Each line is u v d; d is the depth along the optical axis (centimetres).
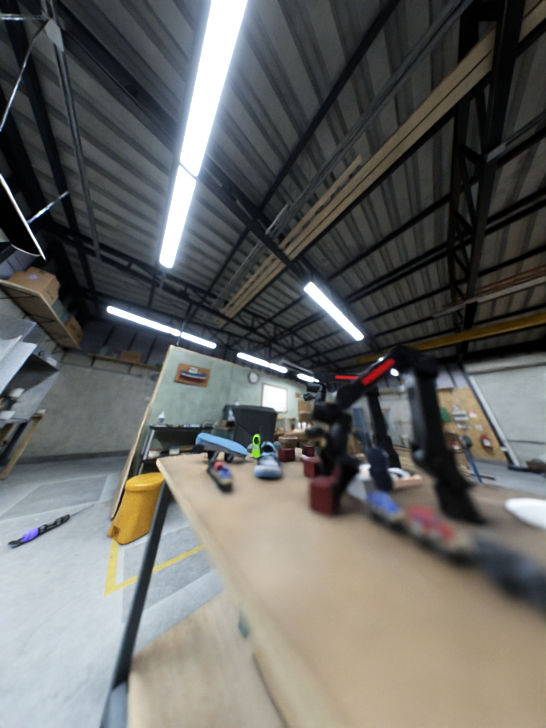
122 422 401.1
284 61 125.2
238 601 17.7
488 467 415.1
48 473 256.0
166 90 136.9
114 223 223.3
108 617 76.9
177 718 40.7
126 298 367.2
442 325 455.1
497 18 91.4
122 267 248.8
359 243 279.7
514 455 438.3
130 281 321.4
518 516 34.4
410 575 19.8
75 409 355.7
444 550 22.1
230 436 248.5
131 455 183.4
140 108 119.1
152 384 466.6
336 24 114.7
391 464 64.9
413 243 278.8
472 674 12.0
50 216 208.5
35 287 194.6
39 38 112.7
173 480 46.8
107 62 114.3
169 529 139.0
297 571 19.7
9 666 61.0
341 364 751.6
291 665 12.5
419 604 16.6
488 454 472.0
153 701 43.0
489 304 384.9
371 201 217.0
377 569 20.4
